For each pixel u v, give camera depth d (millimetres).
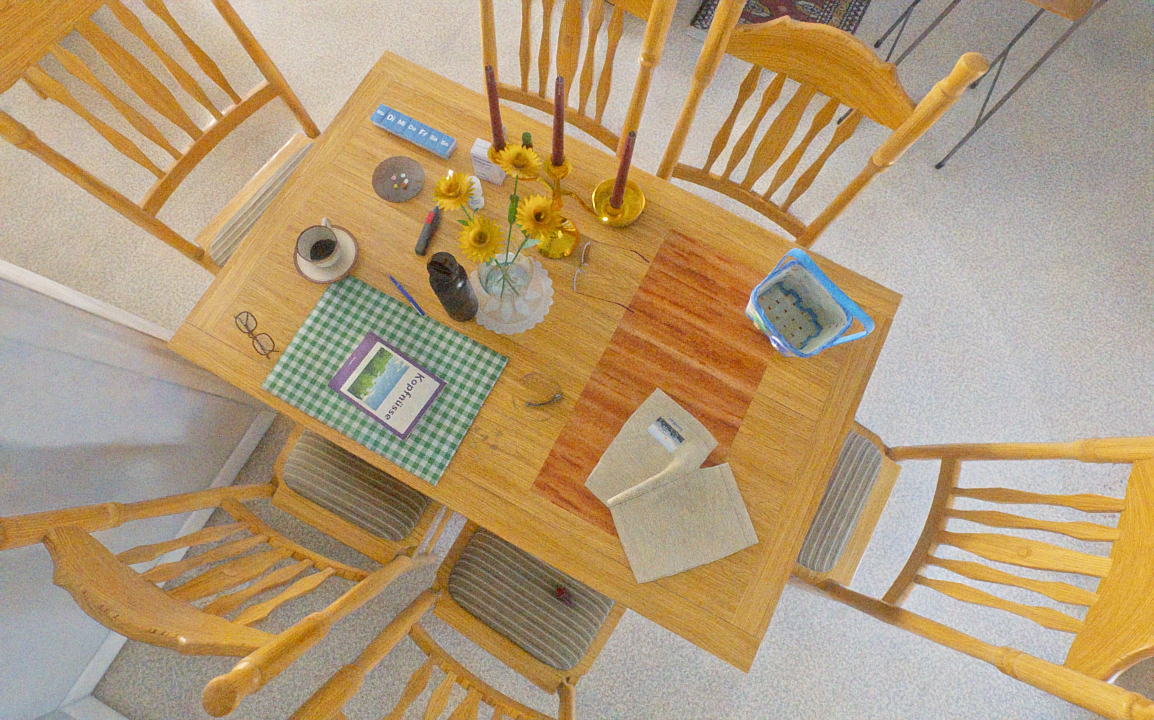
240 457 1744
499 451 1062
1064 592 868
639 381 1098
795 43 968
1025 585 927
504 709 1052
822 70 992
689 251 1166
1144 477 840
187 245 1434
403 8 2218
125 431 1265
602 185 1178
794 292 1112
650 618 997
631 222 1165
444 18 2210
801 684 1664
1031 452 1021
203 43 2161
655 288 1144
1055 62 2212
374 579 1081
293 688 1636
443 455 1055
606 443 1068
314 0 2219
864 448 1350
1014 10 2269
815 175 1181
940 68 2196
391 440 1060
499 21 2212
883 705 1655
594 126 1363
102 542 1375
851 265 1989
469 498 1040
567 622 1242
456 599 1262
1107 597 812
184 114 1277
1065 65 2209
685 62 2182
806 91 1043
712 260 1162
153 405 1305
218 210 1995
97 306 1170
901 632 1703
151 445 1365
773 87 1066
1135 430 1866
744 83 1081
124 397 1214
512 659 1253
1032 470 1828
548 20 1174
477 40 2188
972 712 1655
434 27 2199
